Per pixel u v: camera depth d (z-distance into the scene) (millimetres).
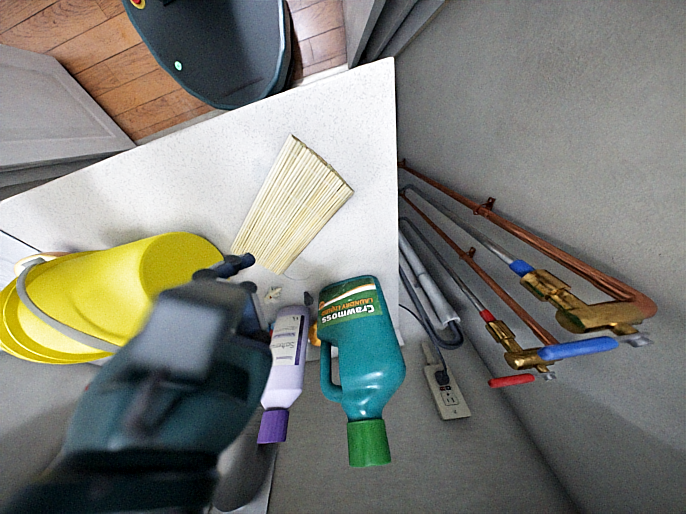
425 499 325
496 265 353
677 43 121
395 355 250
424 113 486
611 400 207
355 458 191
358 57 594
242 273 361
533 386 321
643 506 195
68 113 656
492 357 427
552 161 217
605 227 182
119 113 792
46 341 185
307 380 546
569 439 270
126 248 202
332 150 221
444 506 314
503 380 227
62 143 622
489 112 289
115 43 652
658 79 132
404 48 500
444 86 380
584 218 198
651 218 151
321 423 455
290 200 254
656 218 148
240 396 76
